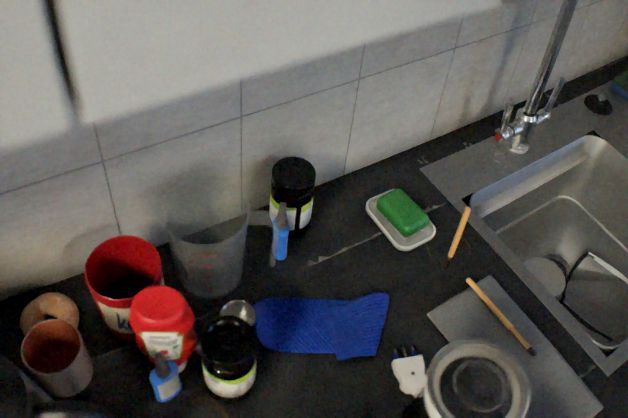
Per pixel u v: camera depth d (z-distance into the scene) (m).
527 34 1.011
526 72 1.093
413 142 1.041
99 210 0.773
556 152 1.042
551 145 1.050
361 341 0.740
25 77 0.232
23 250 0.752
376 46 0.833
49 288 0.811
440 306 0.782
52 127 0.254
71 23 0.228
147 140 0.737
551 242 1.079
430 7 0.324
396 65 0.882
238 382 0.643
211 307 0.796
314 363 0.730
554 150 1.039
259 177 0.891
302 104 0.834
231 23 0.266
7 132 0.244
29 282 0.795
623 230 1.054
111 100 0.260
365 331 0.750
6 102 0.235
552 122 1.102
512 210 1.087
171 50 0.259
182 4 0.247
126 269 0.789
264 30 0.277
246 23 0.270
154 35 0.250
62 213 0.745
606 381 0.683
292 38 0.289
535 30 1.017
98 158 0.717
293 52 0.295
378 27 0.313
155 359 0.626
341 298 0.808
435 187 0.973
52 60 0.233
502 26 0.956
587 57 1.194
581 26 1.097
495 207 0.996
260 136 0.834
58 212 0.740
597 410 0.642
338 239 0.890
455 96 1.016
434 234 0.881
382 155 1.018
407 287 0.820
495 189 0.993
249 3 0.263
